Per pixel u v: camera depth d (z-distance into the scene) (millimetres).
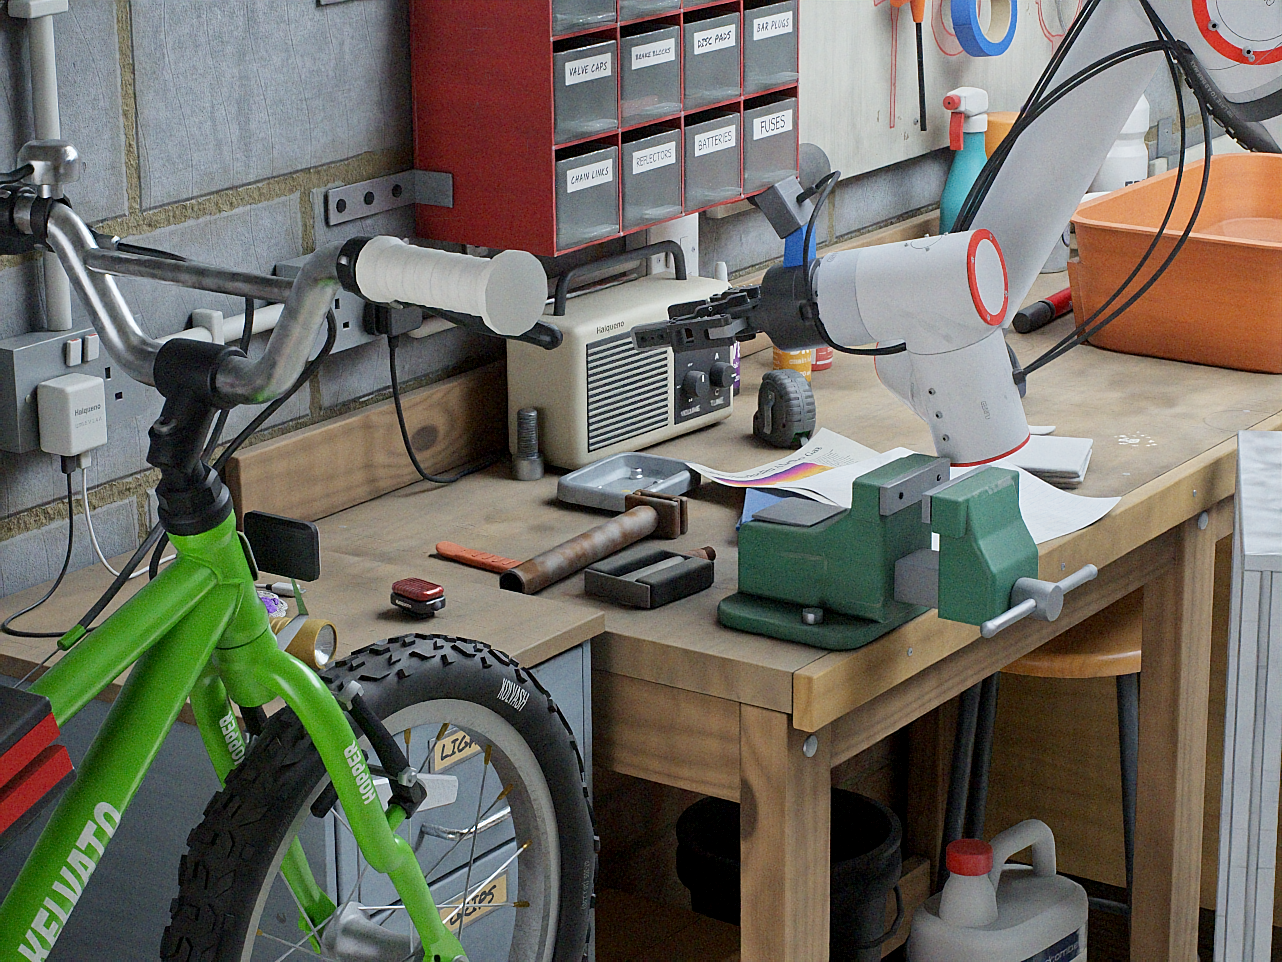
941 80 3683
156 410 2729
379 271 1570
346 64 2864
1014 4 3695
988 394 2579
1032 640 2877
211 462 2798
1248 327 3354
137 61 2643
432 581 2630
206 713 1803
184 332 2717
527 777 1986
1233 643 3081
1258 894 2777
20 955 1630
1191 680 3163
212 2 2707
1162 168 4263
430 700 1888
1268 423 3181
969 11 3612
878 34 3549
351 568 2666
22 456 2605
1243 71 2509
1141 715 3176
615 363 3028
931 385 2586
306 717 1745
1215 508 3145
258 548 1776
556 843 2023
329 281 1610
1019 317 3544
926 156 3763
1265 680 2727
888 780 3930
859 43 3518
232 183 2763
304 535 1753
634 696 2602
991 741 3664
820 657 2533
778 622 2569
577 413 3005
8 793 1585
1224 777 3122
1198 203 2494
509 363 3042
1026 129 2665
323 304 1625
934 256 2550
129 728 1678
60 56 2569
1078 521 2867
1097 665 3358
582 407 3006
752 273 3472
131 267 1693
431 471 3025
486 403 3081
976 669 2794
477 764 2458
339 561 2684
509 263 1513
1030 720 3844
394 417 2965
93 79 2604
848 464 3046
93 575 2655
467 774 2449
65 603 2585
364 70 2886
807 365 3311
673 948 3164
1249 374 3367
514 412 3052
